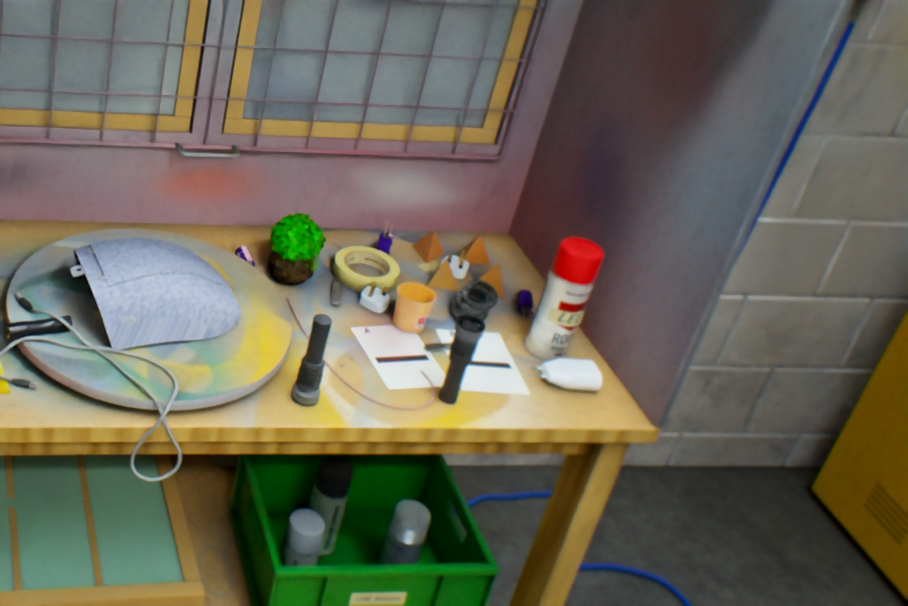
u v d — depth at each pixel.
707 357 2.710
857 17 2.215
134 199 2.008
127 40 1.839
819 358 2.752
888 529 2.594
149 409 1.578
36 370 1.650
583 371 1.735
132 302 1.649
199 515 2.237
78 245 1.893
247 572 2.104
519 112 2.009
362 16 1.886
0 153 1.930
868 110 2.402
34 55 1.853
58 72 1.873
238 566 2.137
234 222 2.057
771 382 2.775
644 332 1.717
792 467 2.935
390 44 1.919
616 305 1.790
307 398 1.633
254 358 1.678
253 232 2.047
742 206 1.515
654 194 1.703
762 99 1.485
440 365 1.763
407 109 1.990
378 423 1.628
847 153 2.452
